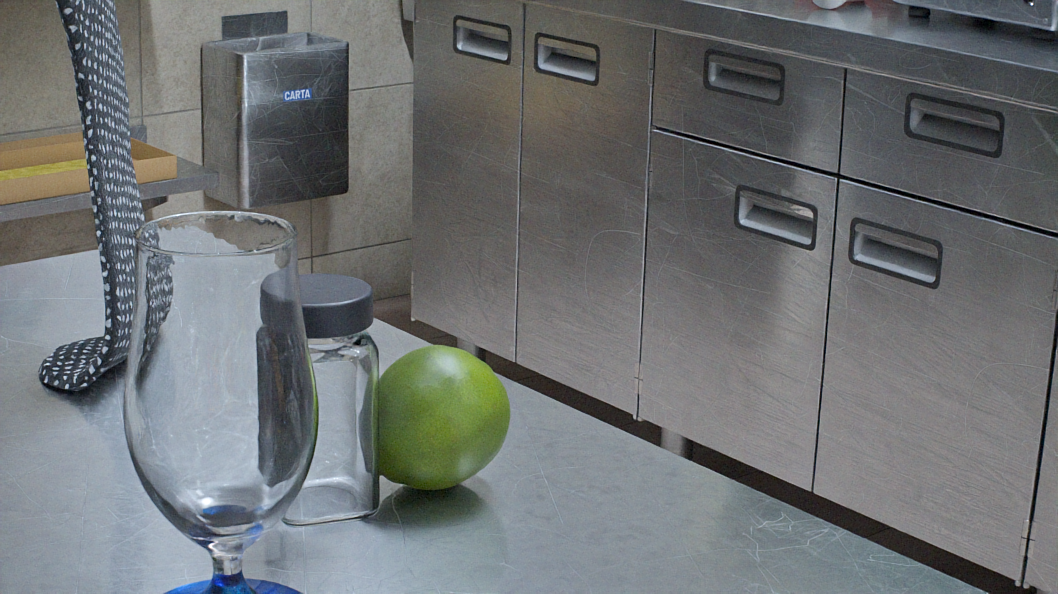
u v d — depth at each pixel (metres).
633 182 2.874
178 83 3.576
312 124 3.608
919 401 2.475
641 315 2.917
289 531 0.825
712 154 2.719
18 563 0.778
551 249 3.070
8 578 0.763
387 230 4.016
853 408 2.577
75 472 0.881
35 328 1.098
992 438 2.381
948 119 2.384
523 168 3.093
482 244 3.225
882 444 2.543
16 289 1.175
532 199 3.088
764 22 2.558
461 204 3.255
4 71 3.320
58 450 0.908
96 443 0.919
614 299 2.961
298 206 3.844
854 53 2.434
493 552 0.811
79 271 1.220
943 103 2.350
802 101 2.554
